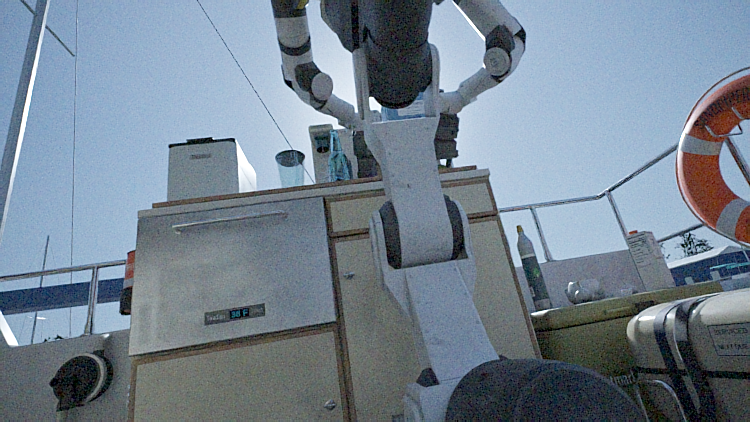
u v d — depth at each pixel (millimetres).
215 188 1285
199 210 1130
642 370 923
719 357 730
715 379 741
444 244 730
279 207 1123
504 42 996
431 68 767
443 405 439
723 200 1174
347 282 1080
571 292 1397
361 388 982
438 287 681
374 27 682
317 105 1144
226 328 988
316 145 1568
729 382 716
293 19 981
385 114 1696
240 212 1108
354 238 1128
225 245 1068
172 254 1048
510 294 1105
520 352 1047
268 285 1037
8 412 1331
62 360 1403
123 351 1430
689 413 816
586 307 1148
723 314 725
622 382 1078
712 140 1191
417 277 700
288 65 1043
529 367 322
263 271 1050
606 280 1688
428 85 809
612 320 1138
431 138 776
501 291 1106
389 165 756
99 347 1377
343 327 1032
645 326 915
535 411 286
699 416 794
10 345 1421
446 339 599
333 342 1018
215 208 1137
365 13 686
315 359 999
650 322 905
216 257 1054
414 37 680
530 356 1045
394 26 656
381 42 695
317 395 968
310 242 1091
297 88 1122
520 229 1466
